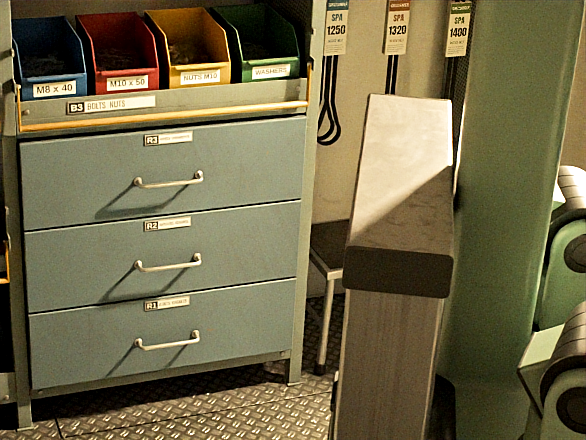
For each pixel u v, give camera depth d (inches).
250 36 123.50
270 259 123.62
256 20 122.96
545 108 51.65
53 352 119.53
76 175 111.95
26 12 121.23
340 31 122.89
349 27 134.67
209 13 128.15
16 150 109.58
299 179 120.58
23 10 121.04
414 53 139.07
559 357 48.90
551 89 51.24
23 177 110.19
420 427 51.73
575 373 48.01
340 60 136.12
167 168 114.92
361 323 49.75
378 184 53.12
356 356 50.48
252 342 127.49
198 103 113.83
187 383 131.91
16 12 120.88
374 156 55.72
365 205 51.25
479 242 54.80
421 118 60.05
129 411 126.90
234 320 125.43
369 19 135.10
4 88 106.59
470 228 54.54
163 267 117.88
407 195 52.31
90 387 123.76
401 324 49.57
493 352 57.28
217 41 116.61
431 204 51.67
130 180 114.12
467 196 53.90
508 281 55.52
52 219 113.08
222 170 117.09
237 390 131.28
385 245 48.22
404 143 57.21
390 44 126.27
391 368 50.56
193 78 113.17
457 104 140.16
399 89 140.51
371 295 49.11
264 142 117.34
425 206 51.47
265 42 123.85
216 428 125.18
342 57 136.04
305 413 128.28
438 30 138.82
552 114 51.73
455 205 54.61
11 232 112.99
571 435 48.89
